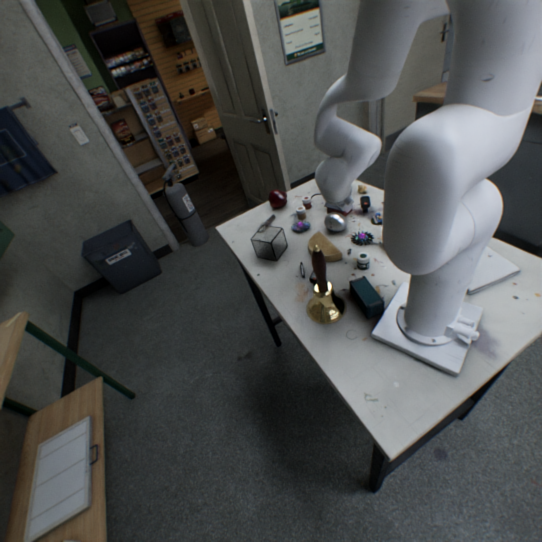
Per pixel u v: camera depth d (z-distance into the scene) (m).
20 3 1.465
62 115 1.818
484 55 0.228
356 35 0.359
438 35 2.674
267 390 1.488
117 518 1.207
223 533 1.084
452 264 0.400
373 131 3.010
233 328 1.861
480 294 0.591
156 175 4.158
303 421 1.328
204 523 1.123
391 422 0.460
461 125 0.241
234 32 1.461
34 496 1.042
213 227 2.918
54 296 2.171
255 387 1.517
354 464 1.150
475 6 0.211
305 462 1.200
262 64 1.450
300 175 3.006
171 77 4.924
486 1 0.204
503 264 0.617
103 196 2.211
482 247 0.377
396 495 1.041
